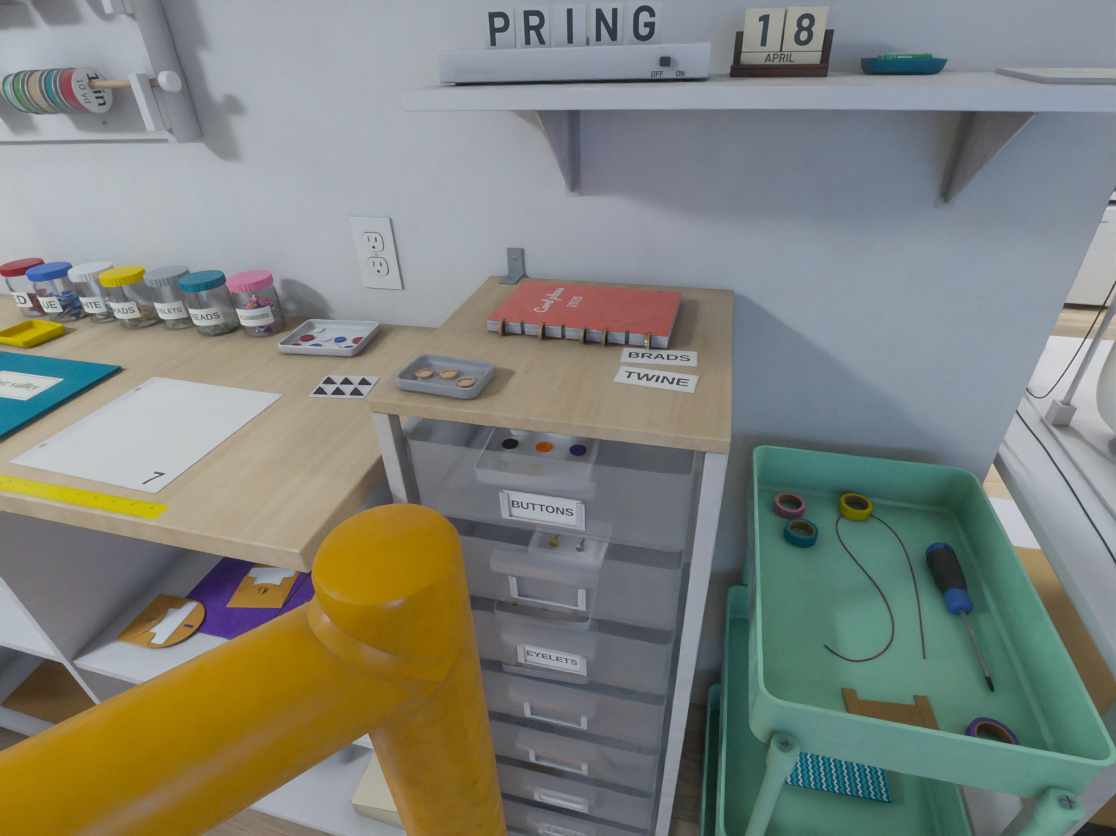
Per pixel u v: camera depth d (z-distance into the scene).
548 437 0.785
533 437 0.786
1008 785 0.535
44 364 0.884
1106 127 0.625
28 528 0.858
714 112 0.712
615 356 0.654
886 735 0.539
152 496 0.629
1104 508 0.781
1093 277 3.003
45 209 1.048
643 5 0.555
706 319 0.730
